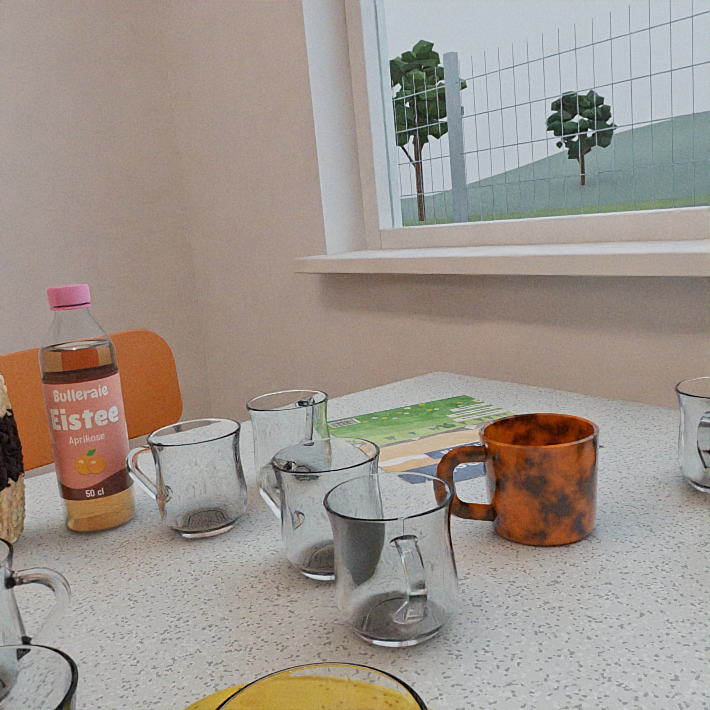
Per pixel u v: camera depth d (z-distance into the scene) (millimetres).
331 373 1724
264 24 1684
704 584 485
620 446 760
